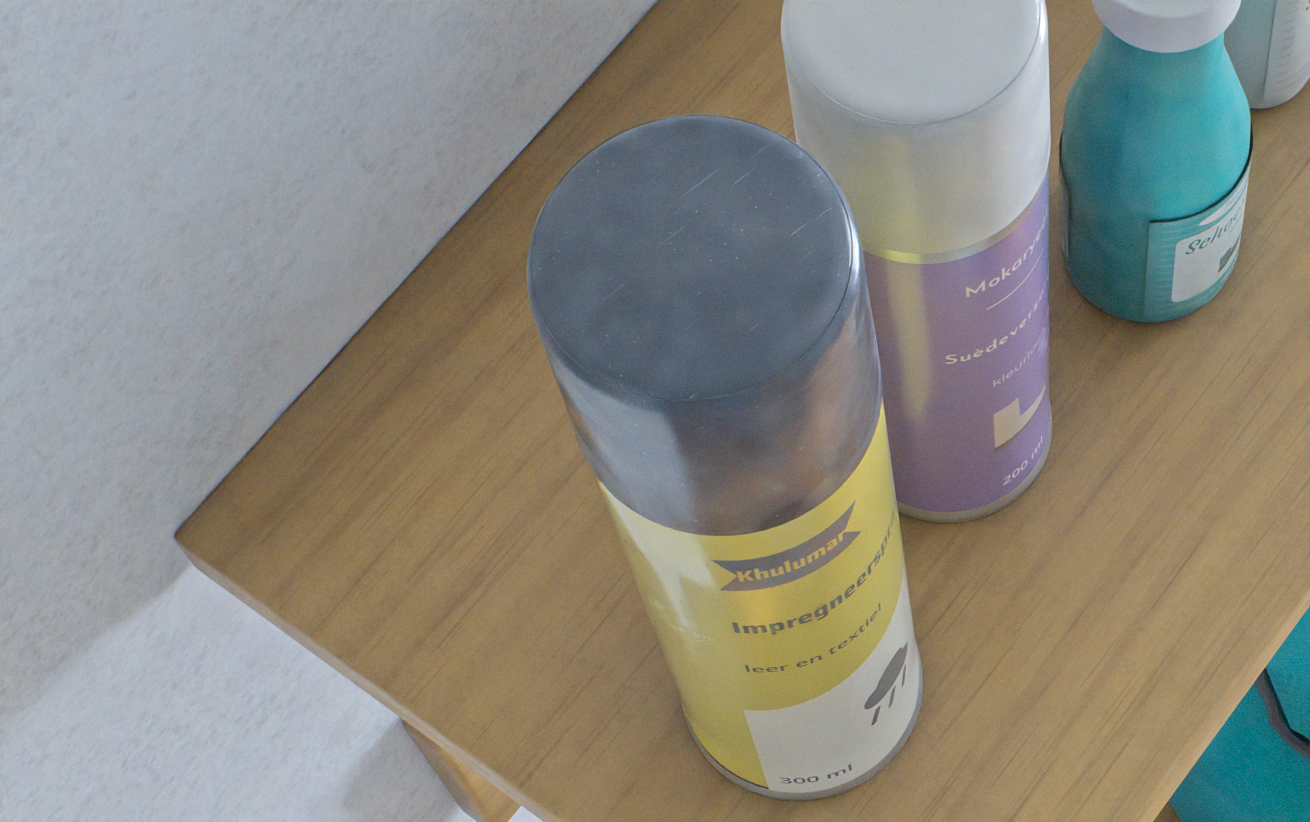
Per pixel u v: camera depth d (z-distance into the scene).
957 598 0.628
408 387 0.647
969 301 0.536
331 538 0.632
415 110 0.619
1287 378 0.650
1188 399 0.648
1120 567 0.631
